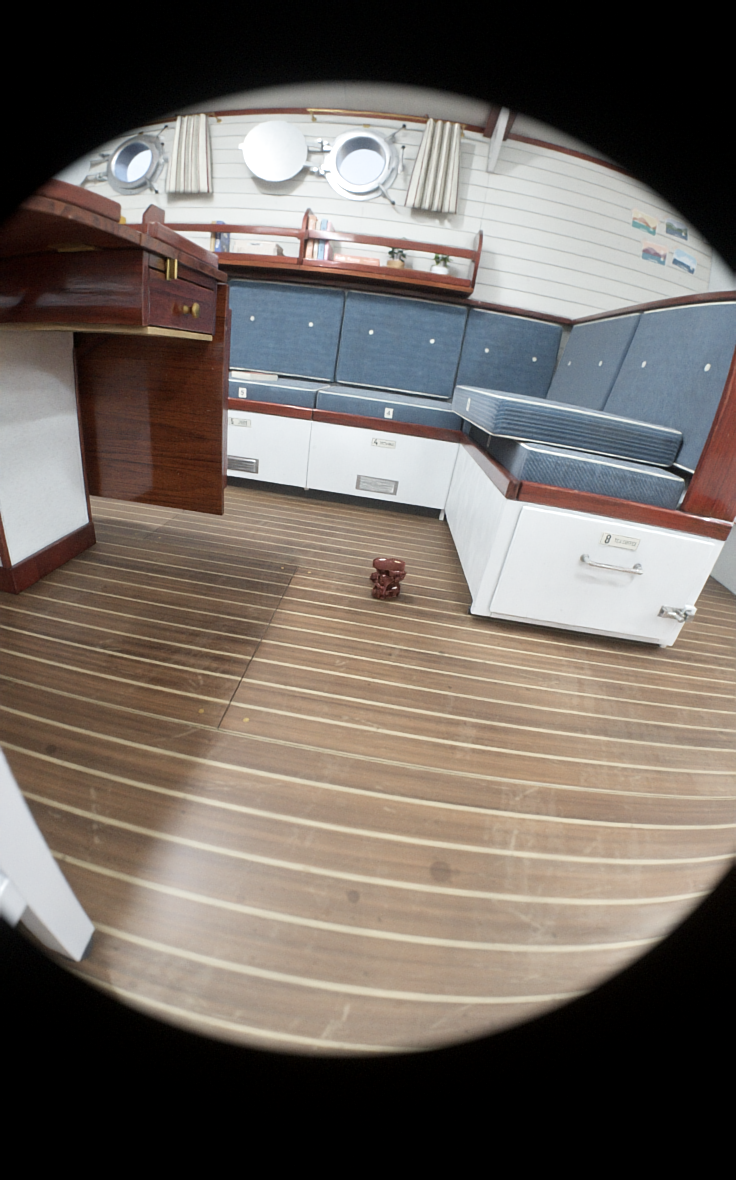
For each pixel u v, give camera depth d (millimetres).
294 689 807
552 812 625
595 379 1537
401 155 1690
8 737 607
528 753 732
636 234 1746
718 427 838
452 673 912
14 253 597
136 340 1000
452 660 954
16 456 886
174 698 745
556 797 651
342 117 1678
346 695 811
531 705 848
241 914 453
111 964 373
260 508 1690
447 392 2094
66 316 668
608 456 1021
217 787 602
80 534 1153
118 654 825
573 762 721
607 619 1055
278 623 995
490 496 1114
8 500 887
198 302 836
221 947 416
